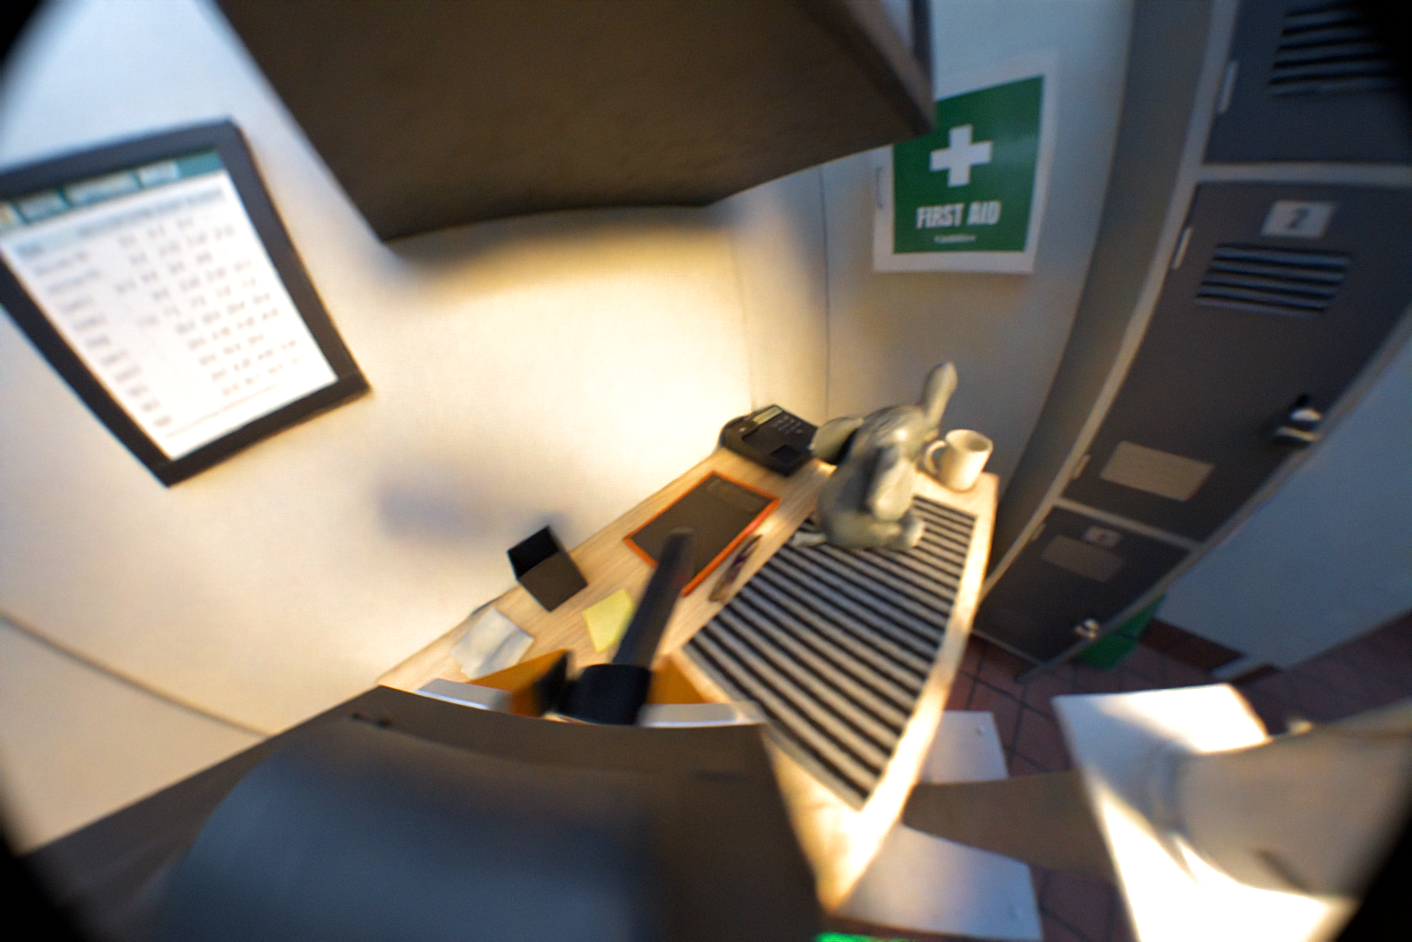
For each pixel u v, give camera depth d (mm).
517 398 404
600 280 433
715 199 463
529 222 334
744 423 732
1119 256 282
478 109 118
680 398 627
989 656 708
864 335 913
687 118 191
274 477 211
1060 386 500
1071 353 463
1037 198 364
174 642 136
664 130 204
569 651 116
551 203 311
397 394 292
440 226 256
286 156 140
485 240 307
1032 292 515
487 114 125
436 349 311
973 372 711
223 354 150
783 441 669
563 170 235
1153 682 441
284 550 226
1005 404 678
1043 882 258
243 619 193
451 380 334
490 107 120
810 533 458
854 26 99
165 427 124
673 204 451
